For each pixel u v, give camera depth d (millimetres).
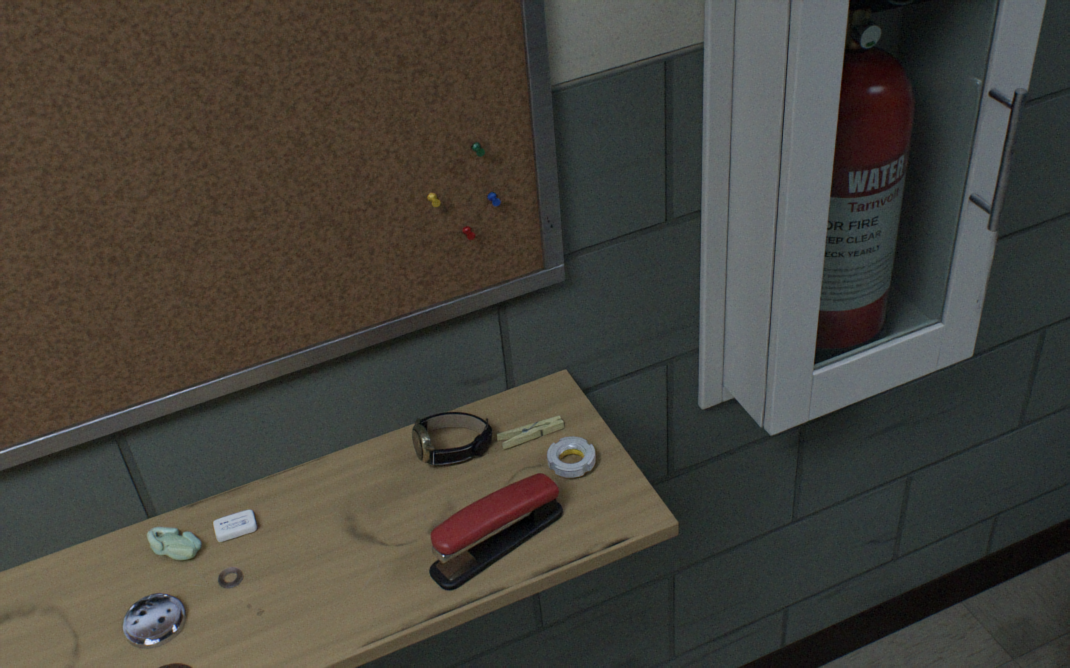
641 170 1281
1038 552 2156
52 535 1236
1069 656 2043
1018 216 1590
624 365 1442
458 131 1146
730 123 1278
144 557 1234
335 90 1069
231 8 989
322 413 1291
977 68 1343
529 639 1679
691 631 1839
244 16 997
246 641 1146
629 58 1193
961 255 1398
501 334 1332
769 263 1304
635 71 1205
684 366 1487
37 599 1203
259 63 1026
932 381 1724
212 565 1220
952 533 1998
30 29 934
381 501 1268
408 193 1162
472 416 1316
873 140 1289
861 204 1340
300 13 1015
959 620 2113
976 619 2112
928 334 1459
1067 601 2126
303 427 1292
